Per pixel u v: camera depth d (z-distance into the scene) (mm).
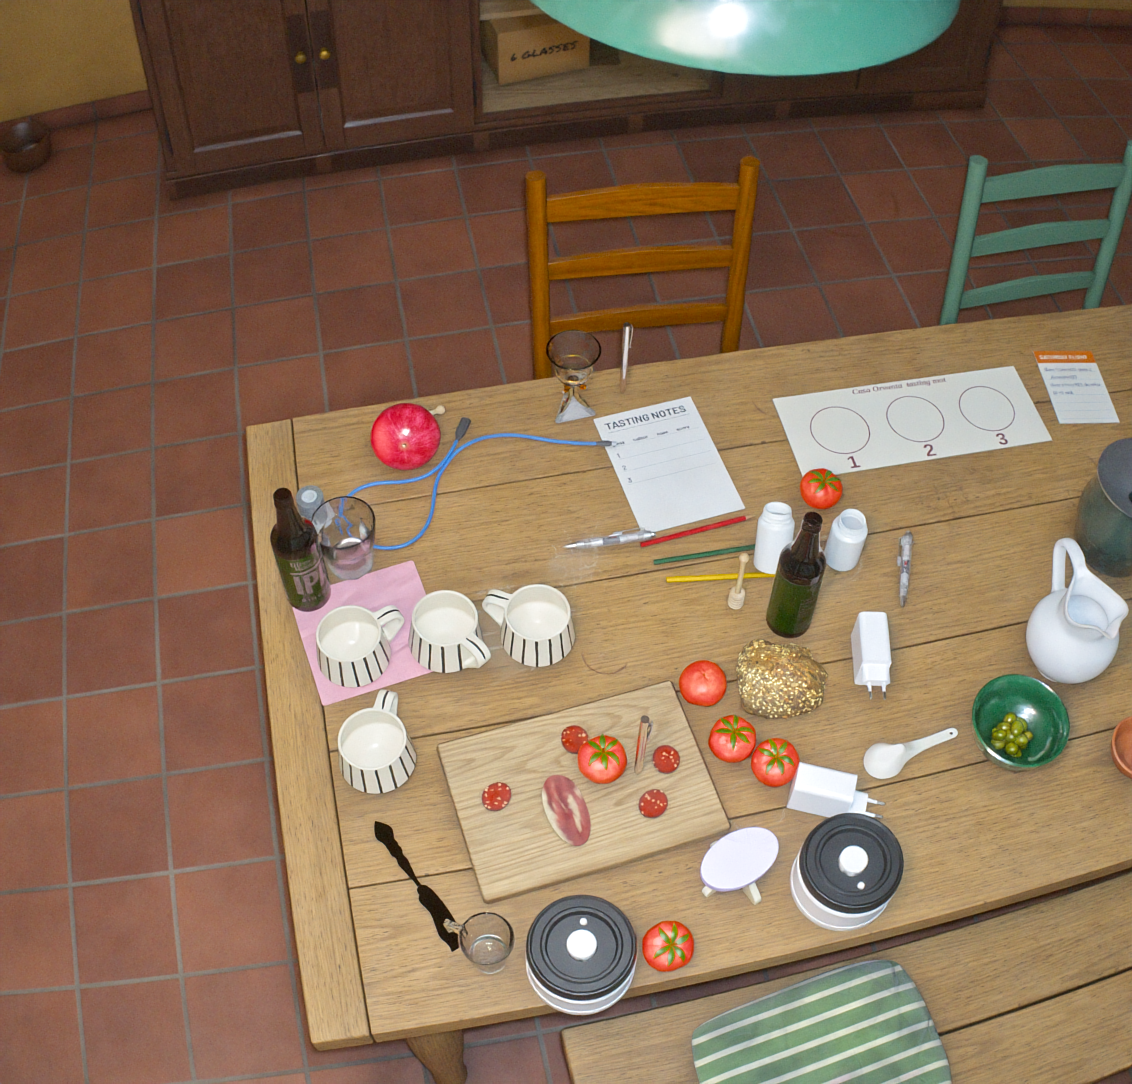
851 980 1656
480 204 3271
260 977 2137
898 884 1399
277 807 2325
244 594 2588
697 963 1421
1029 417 1891
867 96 3487
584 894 1389
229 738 2403
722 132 3466
